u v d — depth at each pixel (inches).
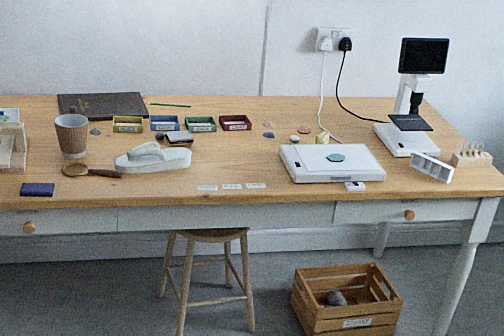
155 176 80.57
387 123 96.04
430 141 92.27
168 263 104.69
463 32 104.69
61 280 111.68
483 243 132.06
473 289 119.35
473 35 105.32
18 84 96.60
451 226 127.93
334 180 82.48
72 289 110.02
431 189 83.75
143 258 118.60
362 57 104.05
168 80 100.44
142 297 109.86
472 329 110.30
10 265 113.80
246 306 102.15
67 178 78.44
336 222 85.55
